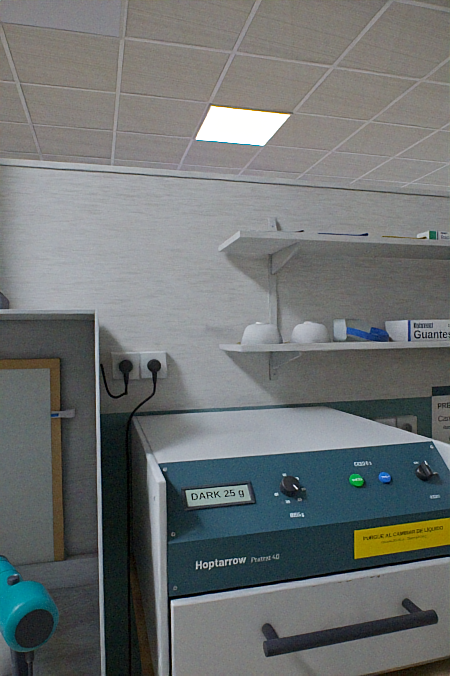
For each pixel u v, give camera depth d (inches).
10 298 53.51
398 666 33.29
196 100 126.55
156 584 31.30
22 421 48.00
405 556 34.22
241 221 60.22
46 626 30.79
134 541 52.15
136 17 91.98
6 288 53.39
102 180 55.92
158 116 134.60
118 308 56.50
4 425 47.57
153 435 43.52
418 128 144.23
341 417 51.61
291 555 31.99
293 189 61.95
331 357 63.49
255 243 53.54
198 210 58.82
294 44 101.47
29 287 54.00
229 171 181.21
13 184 53.48
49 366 48.56
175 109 130.56
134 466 49.87
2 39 97.75
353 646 32.36
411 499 35.19
